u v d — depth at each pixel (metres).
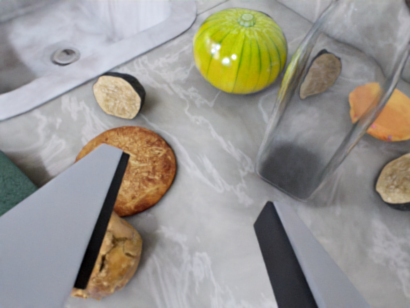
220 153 0.321
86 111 0.341
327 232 0.281
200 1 0.462
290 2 0.454
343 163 0.322
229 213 0.286
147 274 0.254
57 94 0.348
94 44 0.607
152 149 0.307
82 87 0.360
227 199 0.293
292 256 0.066
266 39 0.308
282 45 0.318
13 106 0.335
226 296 0.248
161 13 0.481
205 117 0.345
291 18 0.451
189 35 0.419
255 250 0.269
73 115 0.337
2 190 0.253
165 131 0.332
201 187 0.299
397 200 0.274
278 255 0.070
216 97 0.362
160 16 0.486
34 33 0.616
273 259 0.072
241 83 0.315
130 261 0.221
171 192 0.294
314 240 0.074
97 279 0.213
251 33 0.306
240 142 0.329
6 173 0.261
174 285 0.251
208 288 0.251
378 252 0.273
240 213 0.287
